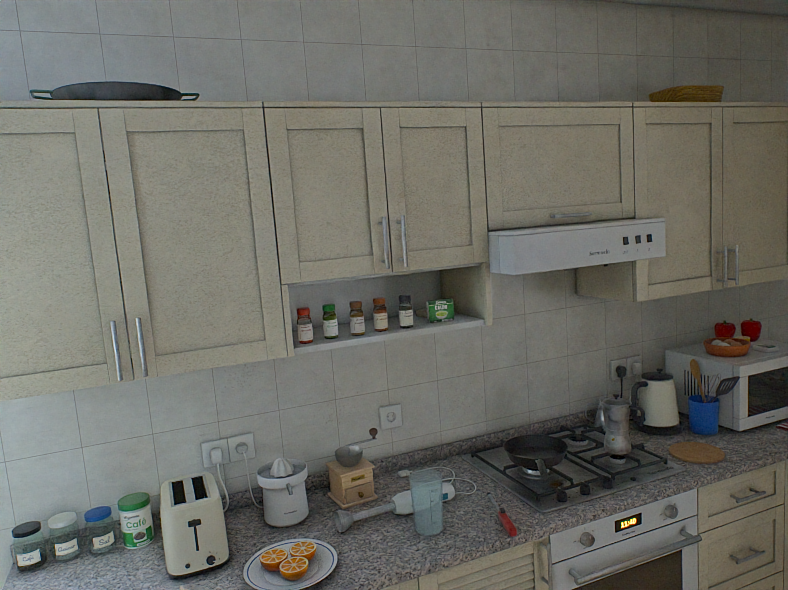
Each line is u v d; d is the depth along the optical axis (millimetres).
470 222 1896
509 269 1831
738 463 2071
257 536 1821
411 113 1777
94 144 1470
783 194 2428
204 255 1600
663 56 2541
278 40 1936
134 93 1496
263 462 2050
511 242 1804
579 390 2540
